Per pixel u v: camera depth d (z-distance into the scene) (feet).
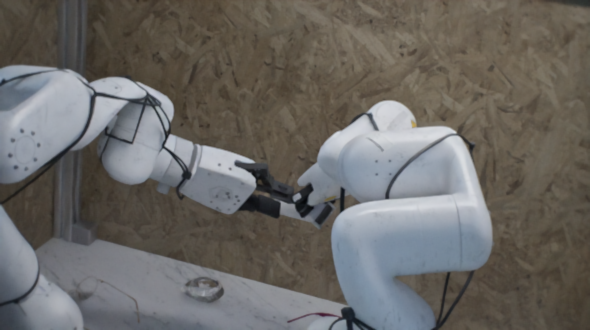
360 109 7.086
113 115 5.491
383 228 4.261
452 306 4.488
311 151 7.291
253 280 7.752
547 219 6.919
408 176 4.540
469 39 6.714
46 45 7.381
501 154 6.880
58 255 7.810
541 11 6.525
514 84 6.714
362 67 6.991
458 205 4.309
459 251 4.279
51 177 7.820
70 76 4.985
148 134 5.789
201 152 6.157
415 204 4.324
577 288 7.000
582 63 6.545
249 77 7.265
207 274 7.768
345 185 4.842
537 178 6.855
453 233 4.265
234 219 7.645
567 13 6.481
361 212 4.308
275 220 7.544
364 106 7.070
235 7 7.140
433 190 4.581
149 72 7.493
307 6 6.980
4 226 4.980
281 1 7.025
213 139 7.498
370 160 4.541
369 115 5.507
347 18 6.920
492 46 6.683
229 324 7.233
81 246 7.951
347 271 4.248
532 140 6.788
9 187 7.346
